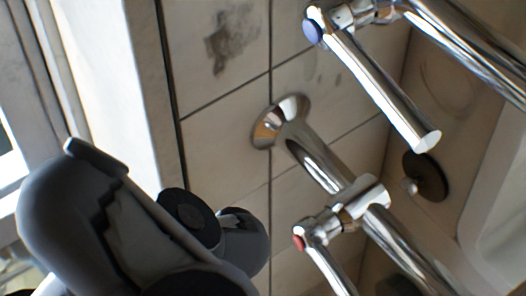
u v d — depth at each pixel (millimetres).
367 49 644
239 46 533
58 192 96
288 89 610
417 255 549
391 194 856
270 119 610
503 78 365
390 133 791
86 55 552
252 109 597
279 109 610
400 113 352
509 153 634
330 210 597
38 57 634
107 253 96
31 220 97
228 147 614
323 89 644
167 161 550
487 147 666
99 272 95
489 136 655
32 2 563
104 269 95
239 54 539
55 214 95
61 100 670
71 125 692
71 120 679
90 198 97
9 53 620
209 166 615
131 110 524
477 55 372
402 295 913
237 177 656
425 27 390
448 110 686
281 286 895
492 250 758
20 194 100
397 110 353
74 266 96
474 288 809
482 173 680
